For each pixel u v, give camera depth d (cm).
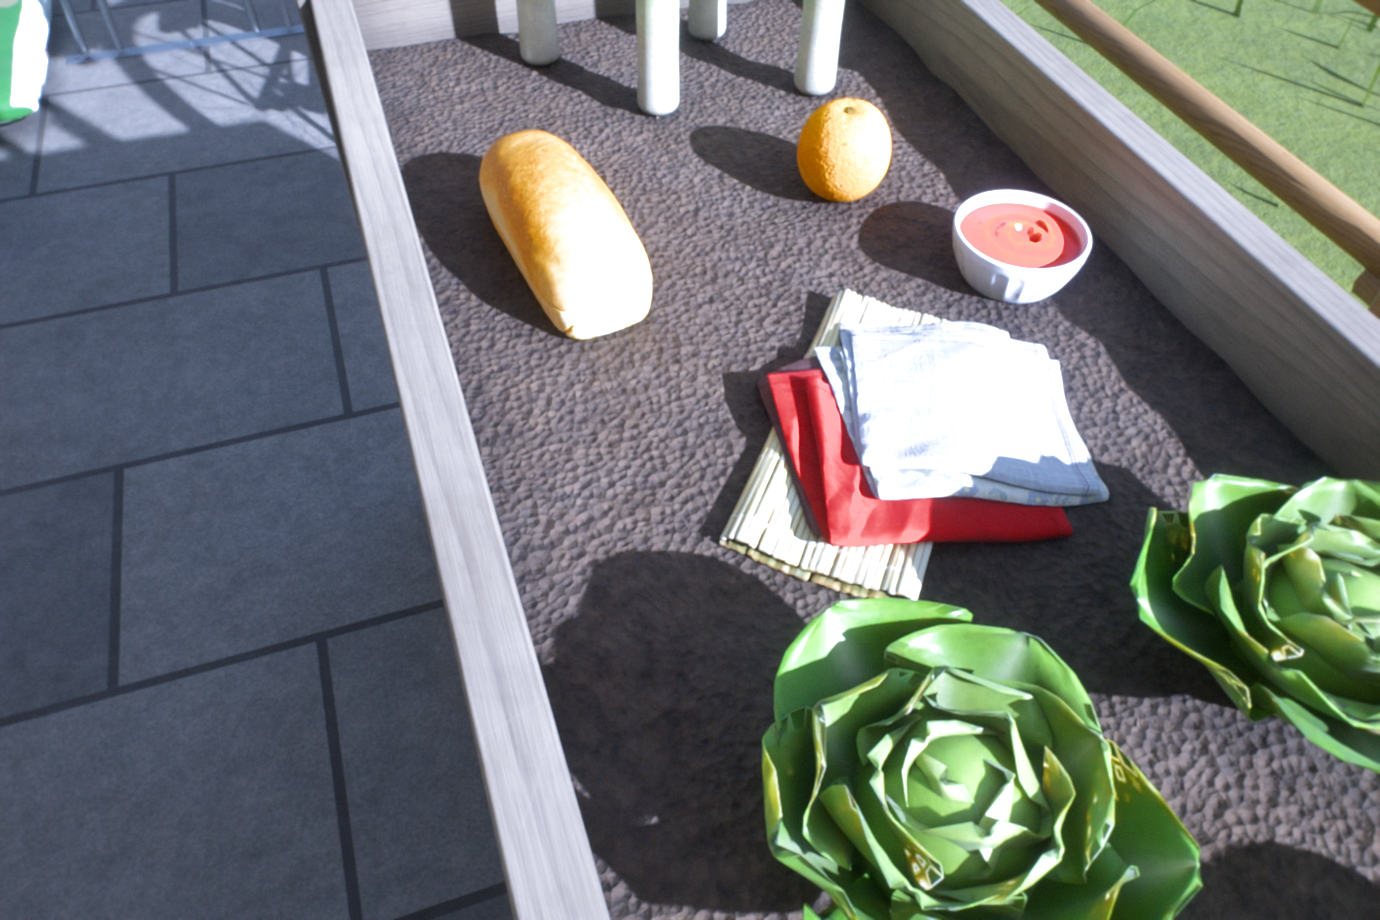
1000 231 75.7
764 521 60.0
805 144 80.1
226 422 160.7
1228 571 54.3
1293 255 67.4
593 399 68.3
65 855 115.9
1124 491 64.0
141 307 178.5
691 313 74.2
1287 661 49.1
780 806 40.8
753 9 106.7
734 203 83.8
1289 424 67.8
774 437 65.0
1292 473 64.9
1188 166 74.3
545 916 38.8
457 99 93.4
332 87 79.2
